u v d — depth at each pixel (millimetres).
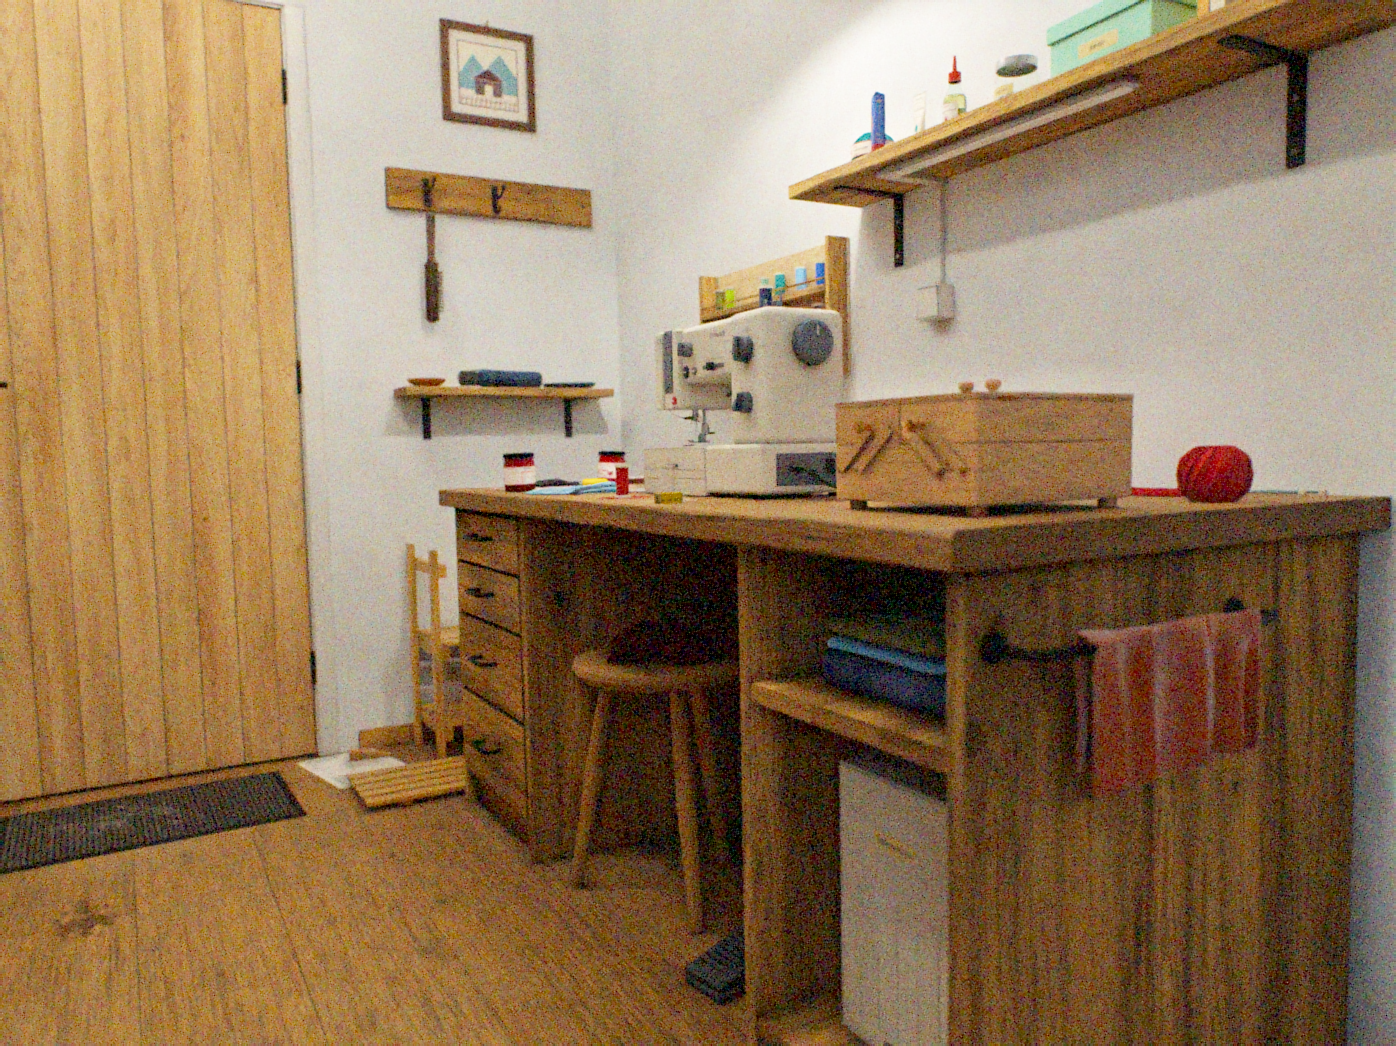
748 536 1222
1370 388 1306
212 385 2664
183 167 2604
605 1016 1496
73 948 1742
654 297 3000
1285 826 1247
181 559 2650
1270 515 1163
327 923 1815
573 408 3166
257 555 2740
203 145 2624
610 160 3183
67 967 1676
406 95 2866
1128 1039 1118
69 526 2523
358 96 2803
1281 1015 1265
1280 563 1212
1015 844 1014
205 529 2674
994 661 980
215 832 2266
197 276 2633
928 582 1441
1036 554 978
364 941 1744
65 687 2537
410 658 2957
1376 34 1277
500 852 2122
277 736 2790
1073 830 1055
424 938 1750
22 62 2425
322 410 2787
